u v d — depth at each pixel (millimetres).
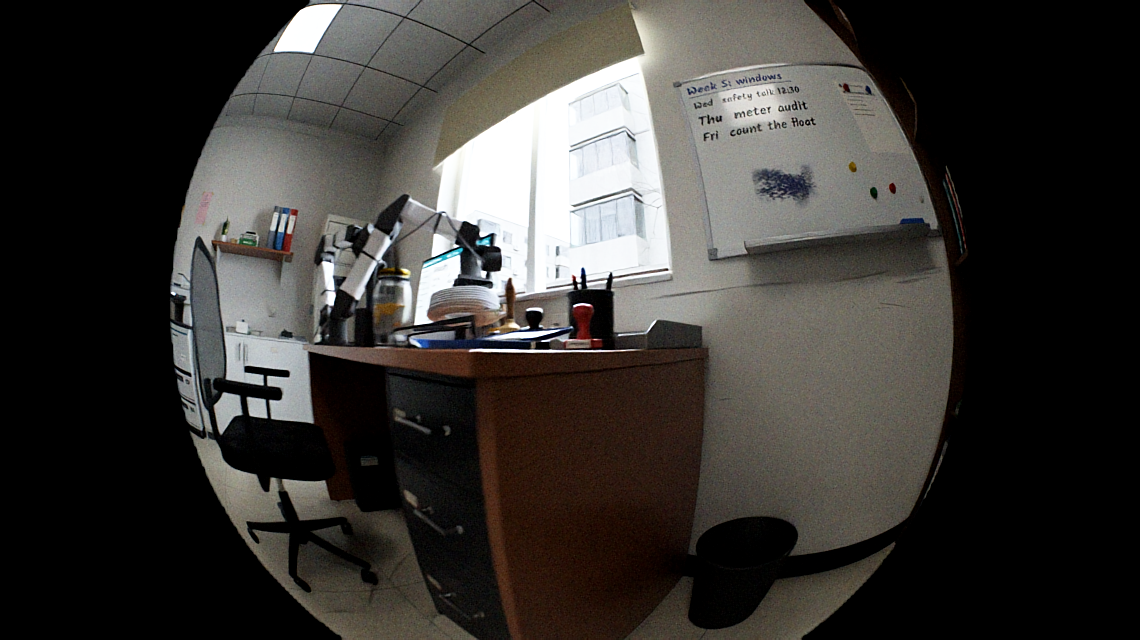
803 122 678
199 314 370
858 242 603
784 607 378
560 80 1243
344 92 1787
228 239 1382
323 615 201
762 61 748
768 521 618
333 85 1631
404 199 851
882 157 500
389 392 607
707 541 641
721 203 856
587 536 398
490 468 304
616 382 484
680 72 955
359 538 821
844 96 552
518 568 294
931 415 345
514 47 1633
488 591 394
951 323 322
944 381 321
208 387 384
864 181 564
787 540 517
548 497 350
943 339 353
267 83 1011
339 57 1337
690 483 742
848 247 625
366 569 574
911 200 440
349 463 1093
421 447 513
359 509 1074
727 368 826
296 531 510
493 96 1548
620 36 1065
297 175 1990
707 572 498
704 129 890
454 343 365
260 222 1703
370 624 326
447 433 457
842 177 614
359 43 1296
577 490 392
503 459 309
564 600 340
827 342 656
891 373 505
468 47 1729
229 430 413
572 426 398
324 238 1087
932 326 401
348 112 2078
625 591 473
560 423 381
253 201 1597
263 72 797
